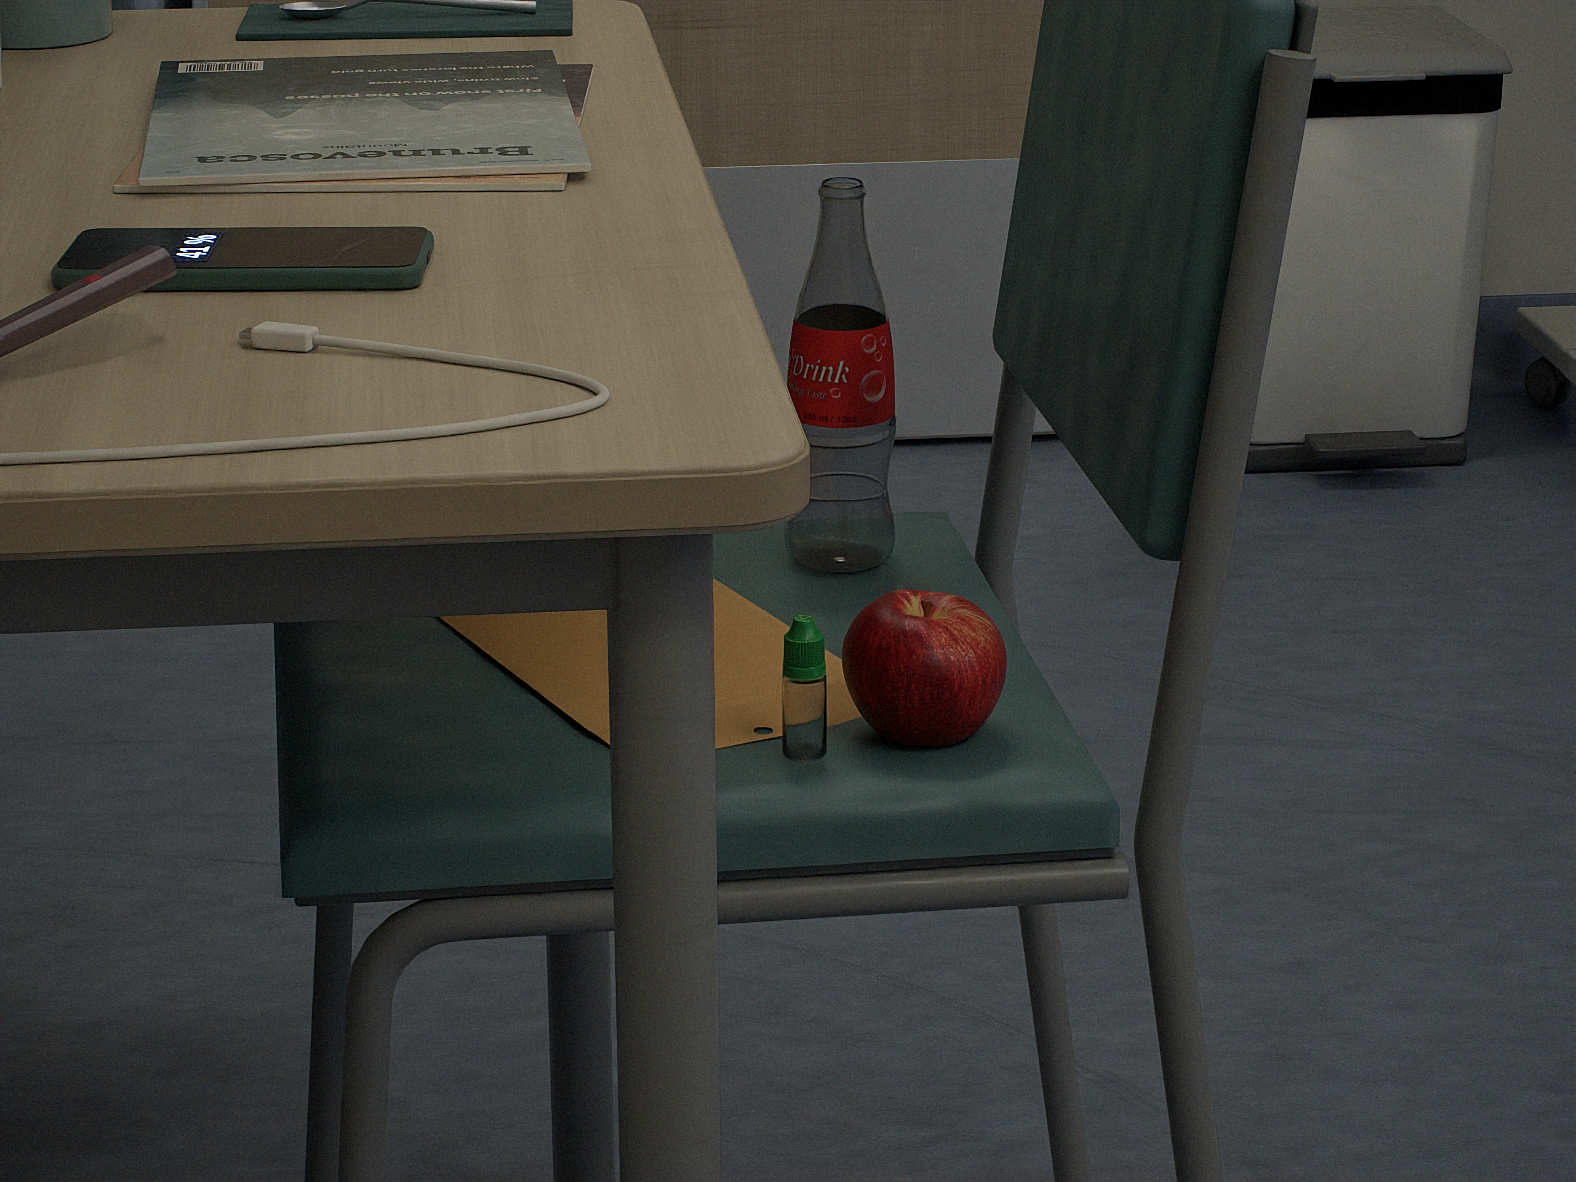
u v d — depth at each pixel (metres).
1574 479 3.677
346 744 1.742
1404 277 3.640
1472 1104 2.401
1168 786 1.699
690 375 1.346
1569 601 3.331
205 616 1.282
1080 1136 2.224
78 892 2.738
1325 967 2.600
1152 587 3.375
